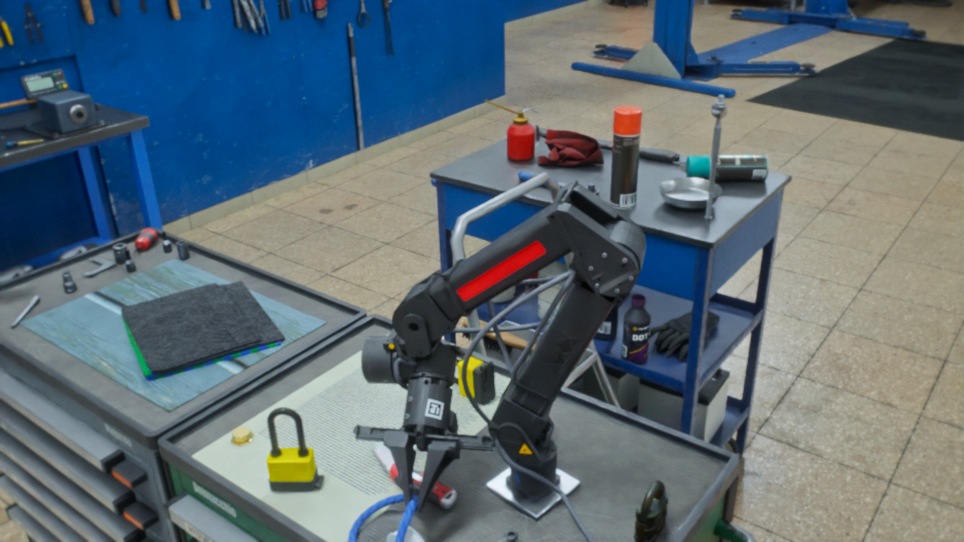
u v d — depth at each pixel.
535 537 1.009
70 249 3.665
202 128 4.155
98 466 1.282
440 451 0.968
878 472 2.476
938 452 2.551
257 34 4.277
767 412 2.754
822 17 8.493
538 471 1.038
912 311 3.327
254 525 1.096
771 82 6.663
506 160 2.321
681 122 5.738
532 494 1.051
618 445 1.163
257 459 1.154
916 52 7.481
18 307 1.575
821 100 6.134
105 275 1.690
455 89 5.721
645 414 2.394
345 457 1.154
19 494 1.646
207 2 3.960
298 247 4.030
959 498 2.369
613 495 1.072
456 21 5.547
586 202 0.934
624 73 6.850
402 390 1.296
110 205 3.876
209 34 4.052
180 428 1.202
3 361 1.484
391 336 1.036
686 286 1.899
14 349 1.412
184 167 4.128
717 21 9.116
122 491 1.325
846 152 5.085
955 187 4.521
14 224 3.547
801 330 3.217
